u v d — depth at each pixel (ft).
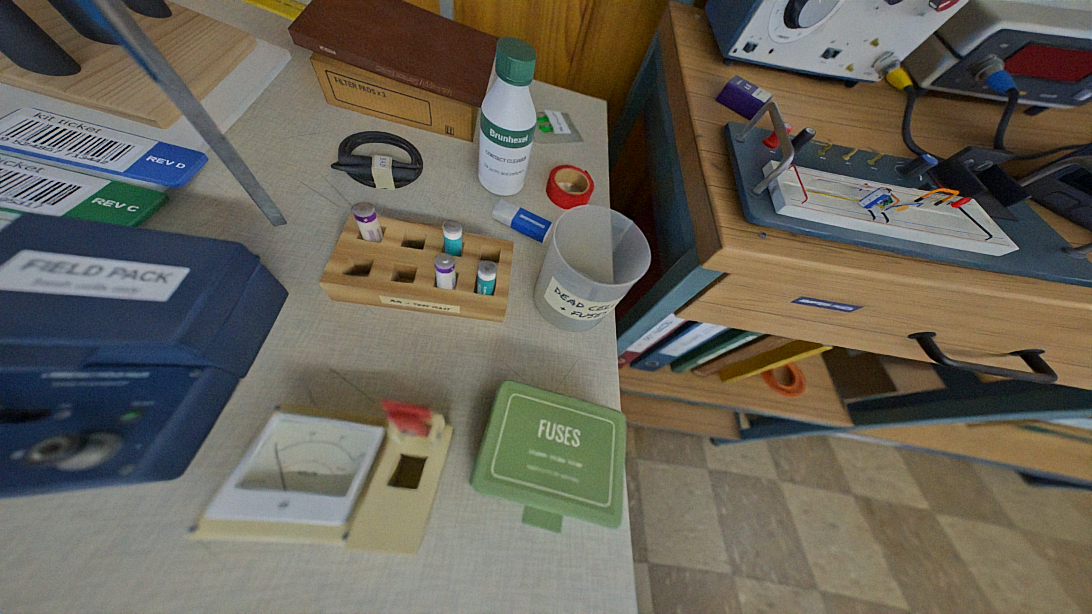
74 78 0.952
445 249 0.902
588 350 0.954
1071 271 0.993
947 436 3.562
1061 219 1.208
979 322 1.137
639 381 2.146
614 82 2.089
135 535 0.612
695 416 3.158
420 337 0.860
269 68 1.185
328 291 0.814
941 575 3.435
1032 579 3.626
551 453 0.665
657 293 1.199
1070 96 1.494
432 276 0.855
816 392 2.420
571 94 1.627
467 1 1.844
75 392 0.606
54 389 0.604
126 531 0.613
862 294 1.000
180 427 0.614
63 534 0.604
